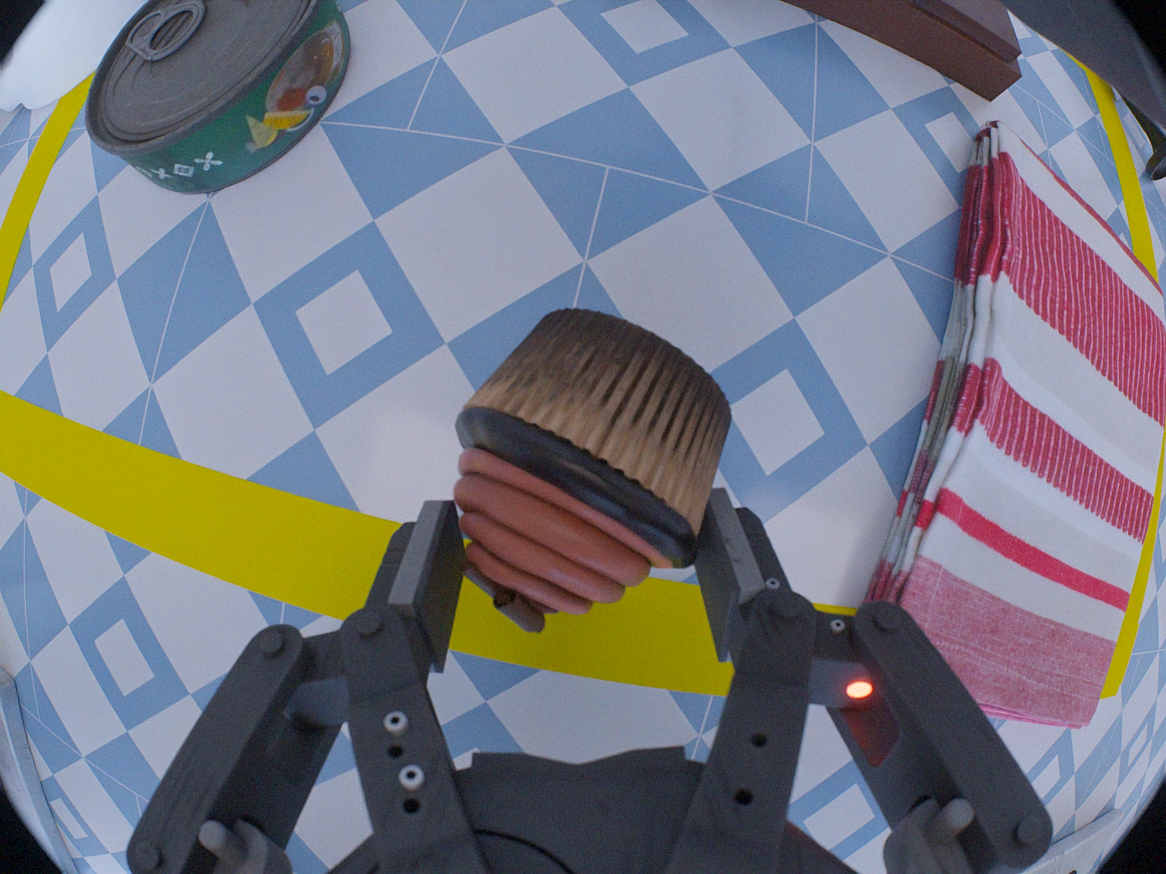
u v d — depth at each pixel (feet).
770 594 0.309
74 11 0.361
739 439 0.539
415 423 0.521
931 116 0.584
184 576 0.495
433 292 0.529
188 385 0.507
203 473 0.503
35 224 0.499
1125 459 0.542
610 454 0.326
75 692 0.468
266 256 0.521
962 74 0.570
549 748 0.509
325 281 0.523
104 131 0.396
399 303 0.527
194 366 0.509
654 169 0.551
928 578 0.484
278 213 0.524
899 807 0.220
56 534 0.482
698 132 0.557
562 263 0.538
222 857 0.167
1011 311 0.525
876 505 0.544
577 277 0.538
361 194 0.531
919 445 0.543
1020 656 0.504
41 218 0.501
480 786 0.213
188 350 0.509
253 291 0.518
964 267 0.545
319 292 0.522
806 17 0.581
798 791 0.520
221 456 0.506
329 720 0.294
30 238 0.498
